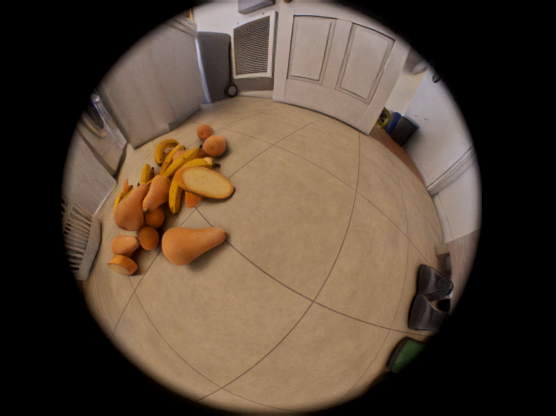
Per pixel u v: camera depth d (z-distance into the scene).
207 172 0.215
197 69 0.377
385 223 0.221
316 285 0.156
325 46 0.205
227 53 0.436
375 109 0.402
